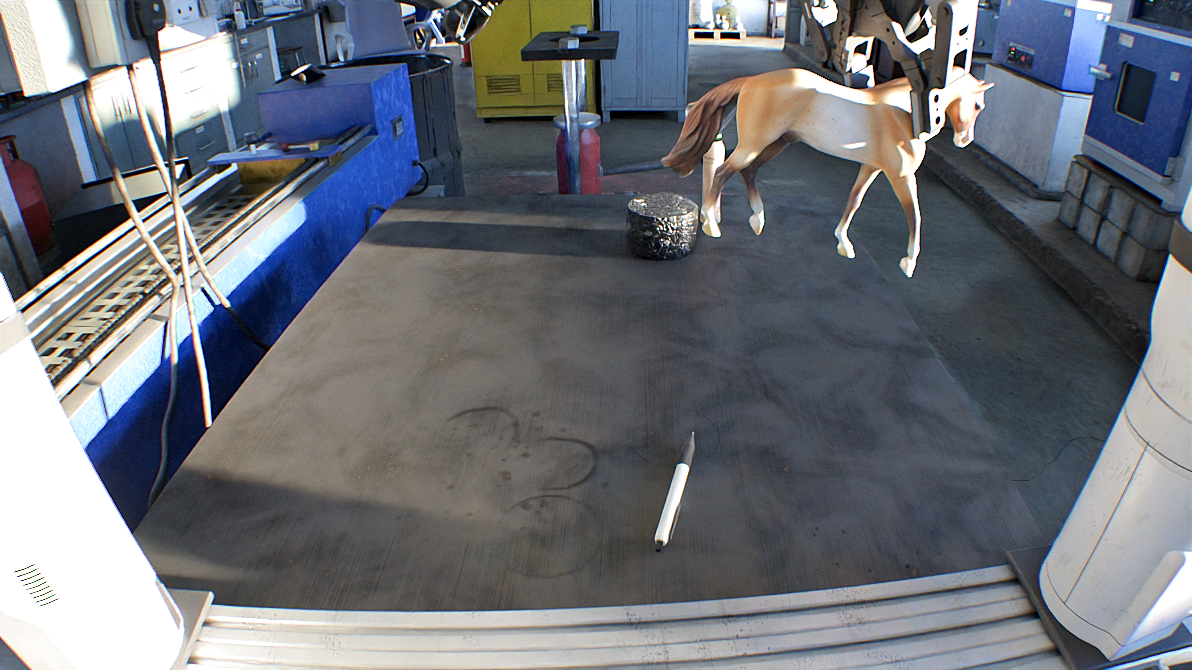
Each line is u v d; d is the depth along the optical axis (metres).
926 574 0.456
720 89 0.459
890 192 3.447
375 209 1.498
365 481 0.557
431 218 1.069
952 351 2.129
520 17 4.372
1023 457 1.674
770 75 0.438
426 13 8.354
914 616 0.395
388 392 0.666
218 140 4.350
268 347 0.995
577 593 0.458
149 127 0.685
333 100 1.454
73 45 0.457
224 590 0.452
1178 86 1.992
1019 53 3.270
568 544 0.497
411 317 0.795
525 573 0.474
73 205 2.462
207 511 0.521
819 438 0.592
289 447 0.594
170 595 0.403
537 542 0.499
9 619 0.279
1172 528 0.294
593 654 0.384
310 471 0.567
